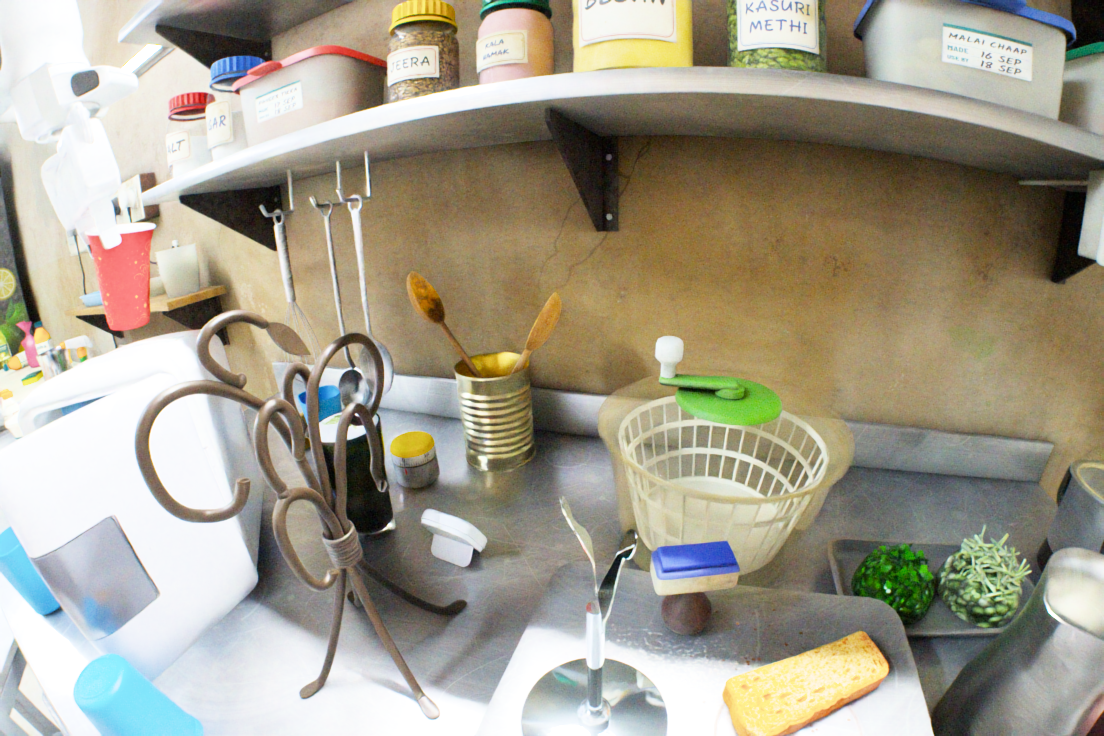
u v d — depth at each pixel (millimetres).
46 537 172
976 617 318
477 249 655
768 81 284
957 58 248
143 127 755
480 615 391
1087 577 186
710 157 517
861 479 571
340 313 619
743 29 316
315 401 271
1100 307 406
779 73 279
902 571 346
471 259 665
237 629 342
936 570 397
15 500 155
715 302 590
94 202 262
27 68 173
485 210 627
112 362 264
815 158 480
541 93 334
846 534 471
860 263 512
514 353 651
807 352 579
